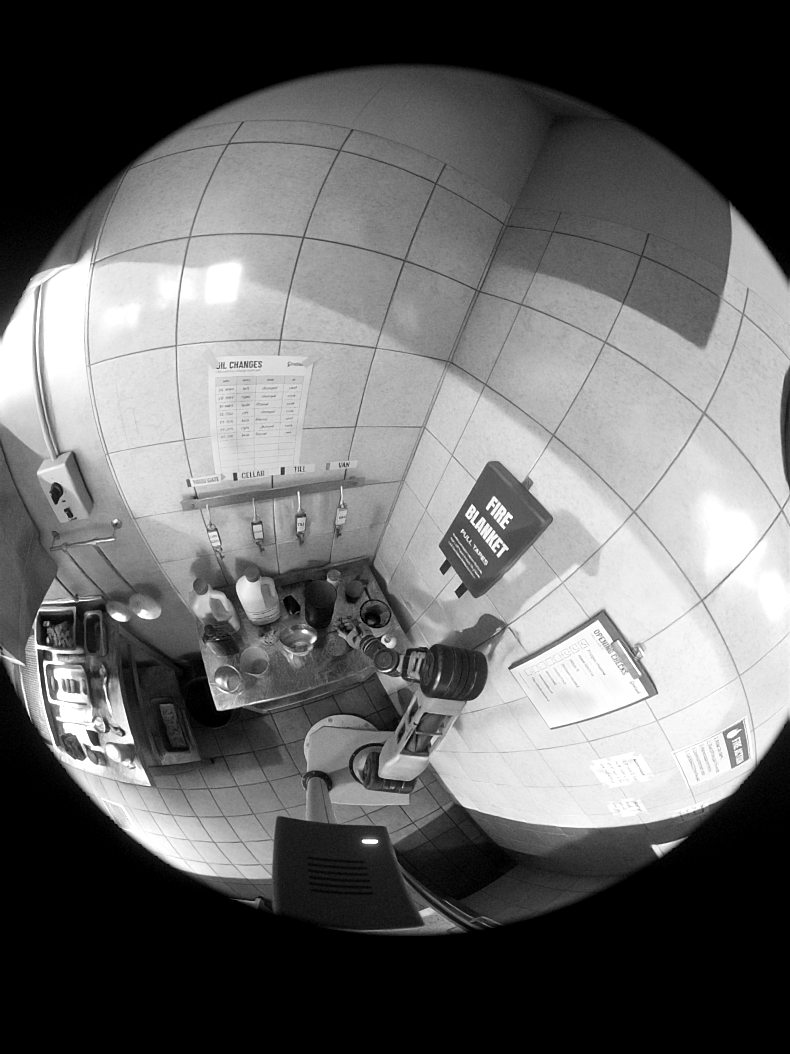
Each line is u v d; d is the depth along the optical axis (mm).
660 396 275
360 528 969
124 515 425
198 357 347
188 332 304
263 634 777
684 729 183
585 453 409
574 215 255
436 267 434
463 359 606
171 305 249
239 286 301
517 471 539
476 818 757
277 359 439
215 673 559
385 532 1060
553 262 347
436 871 441
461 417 648
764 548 135
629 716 309
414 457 834
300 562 935
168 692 806
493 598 635
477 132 152
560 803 383
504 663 615
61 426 197
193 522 575
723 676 155
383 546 1091
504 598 605
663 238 143
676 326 212
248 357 404
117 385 266
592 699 381
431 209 321
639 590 337
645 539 330
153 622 711
